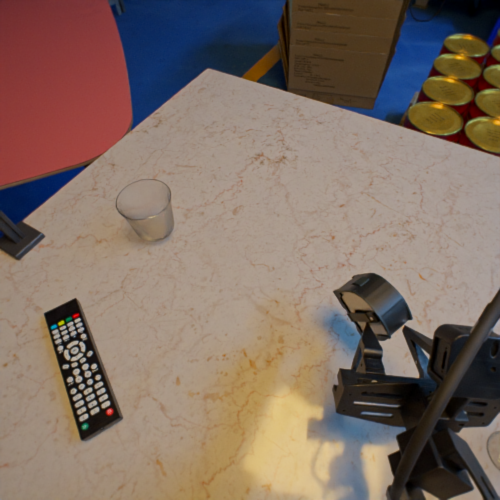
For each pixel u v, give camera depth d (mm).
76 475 409
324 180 680
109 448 424
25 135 819
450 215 626
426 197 651
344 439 426
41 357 490
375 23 1689
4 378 474
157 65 2423
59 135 817
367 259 575
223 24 2766
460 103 1111
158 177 692
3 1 1263
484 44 1325
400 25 1697
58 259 584
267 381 468
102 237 609
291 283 552
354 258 577
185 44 2588
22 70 987
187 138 759
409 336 396
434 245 589
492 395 240
